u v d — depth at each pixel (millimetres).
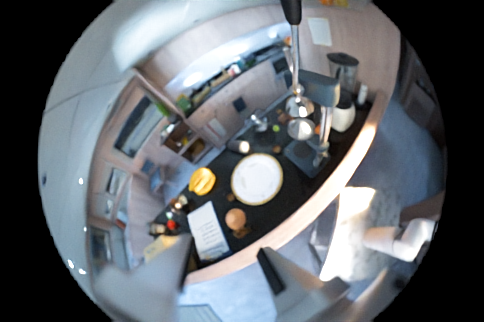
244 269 1062
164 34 531
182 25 586
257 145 678
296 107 294
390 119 822
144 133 3236
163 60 975
